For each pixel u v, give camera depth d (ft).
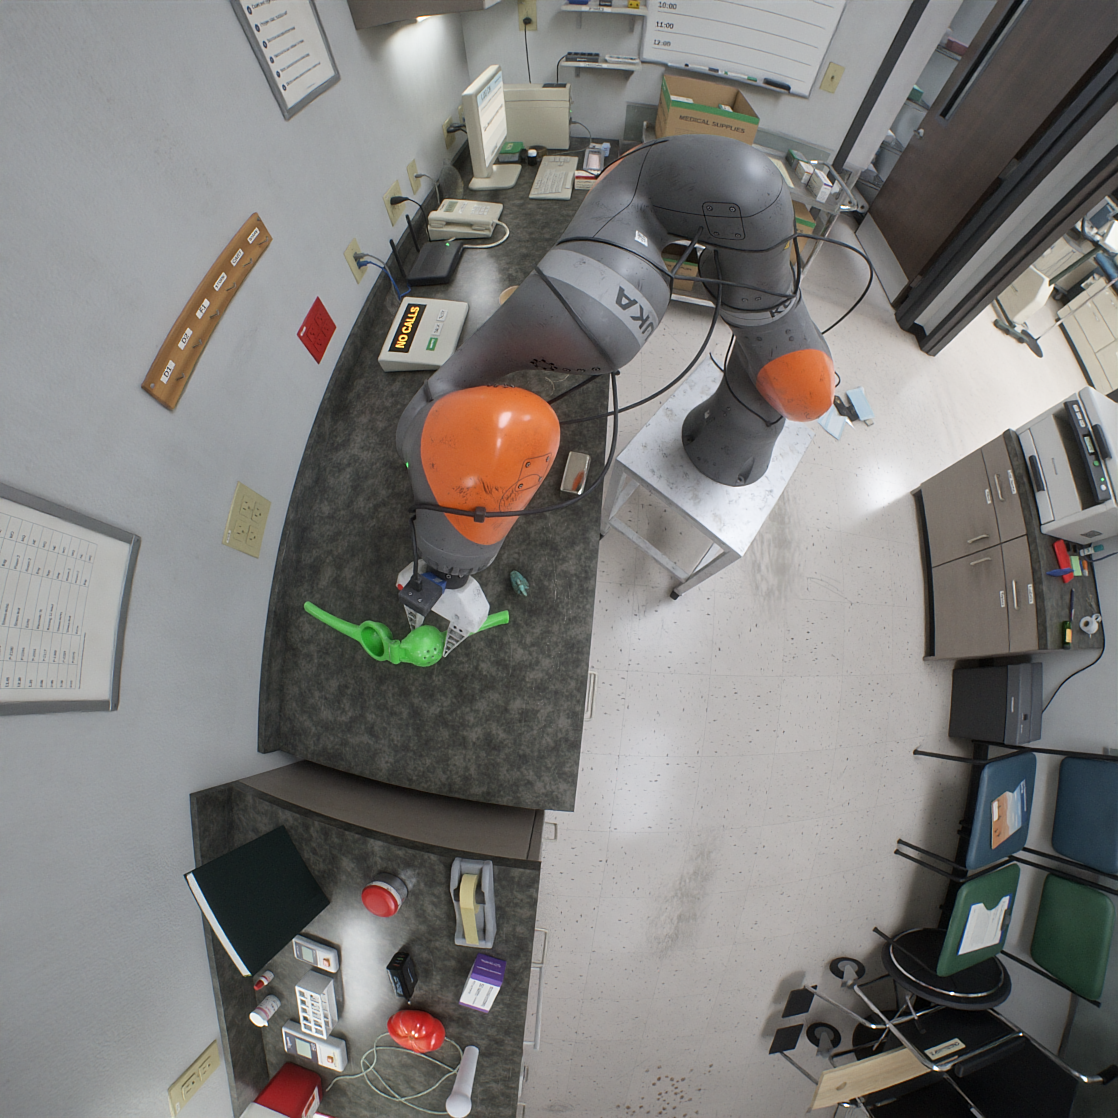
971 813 4.129
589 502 2.790
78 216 0.600
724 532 3.158
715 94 2.928
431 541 1.405
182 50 0.604
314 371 2.583
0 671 0.611
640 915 4.195
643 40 2.556
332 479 2.829
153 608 1.401
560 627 2.618
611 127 3.941
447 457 1.176
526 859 1.933
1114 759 2.085
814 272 6.614
